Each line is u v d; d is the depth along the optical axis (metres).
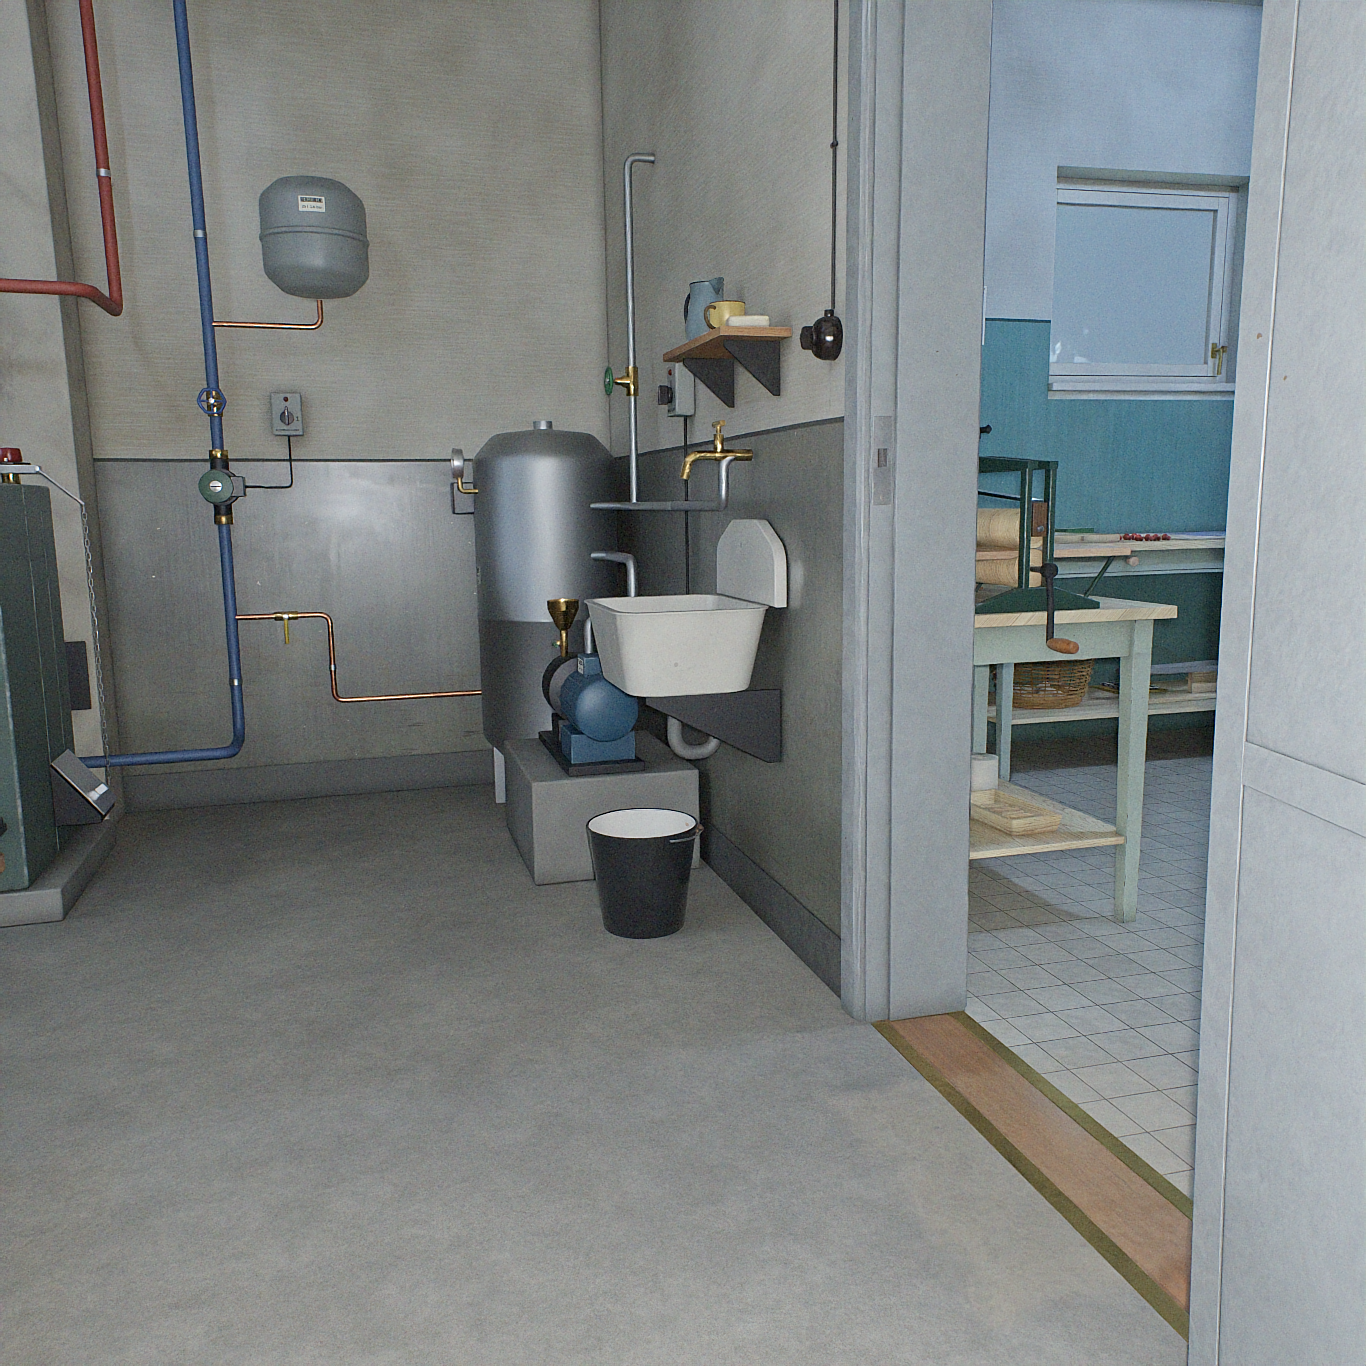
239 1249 1.530
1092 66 4.255
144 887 2.977
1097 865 3.036
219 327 3.584
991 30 1.952
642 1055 2.029
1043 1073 1.952
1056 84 4.227
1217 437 4.622
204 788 3.753
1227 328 4.716
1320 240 0.930
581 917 2.703
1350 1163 0.923
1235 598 1.054
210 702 3.726
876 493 2.005
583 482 3.488
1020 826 2.613
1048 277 4.325
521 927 2.646
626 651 2.370
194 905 2.835
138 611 3.632
